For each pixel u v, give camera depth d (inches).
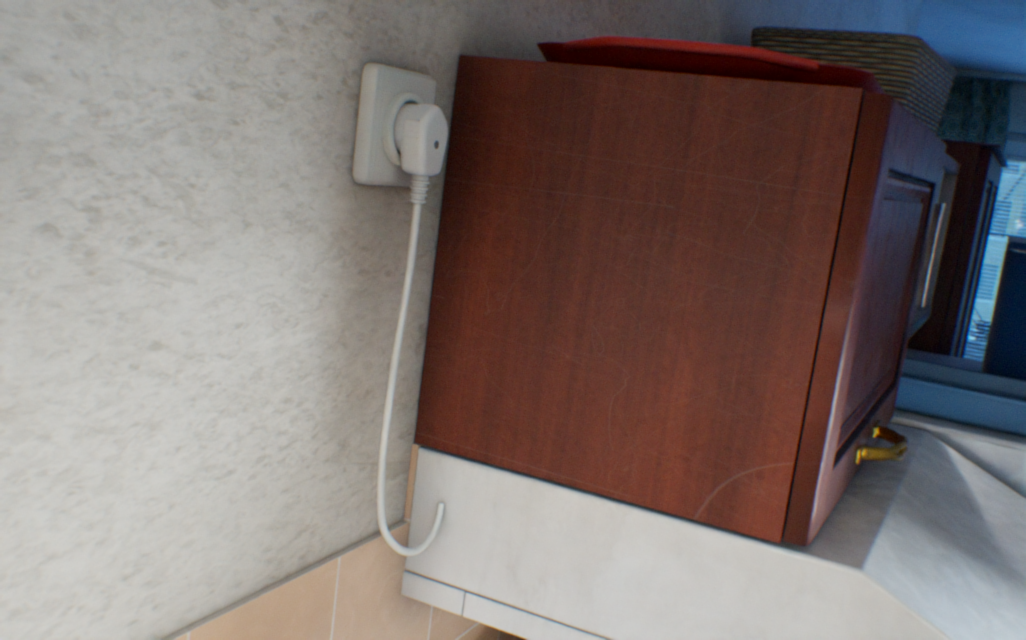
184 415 23.22
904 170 30.67
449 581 32.68
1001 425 45.12
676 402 28.76
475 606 32.34
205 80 21.84
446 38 30.05
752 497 28.05
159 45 20.54
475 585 32.26
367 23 26.52
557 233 29.88
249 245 24.08
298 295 26.11
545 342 30.39
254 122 23.44
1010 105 208.43
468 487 32.03
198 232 22.51
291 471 27.28
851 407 32.20
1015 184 212.67
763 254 27.28
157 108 20.81
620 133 28.73
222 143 22.65
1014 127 208.49
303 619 28.72
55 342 19.66
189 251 22.38
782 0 64.15
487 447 31.61
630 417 29.42
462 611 32.64
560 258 29.91
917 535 31.68
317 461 28.27
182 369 22.88
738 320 27.75
